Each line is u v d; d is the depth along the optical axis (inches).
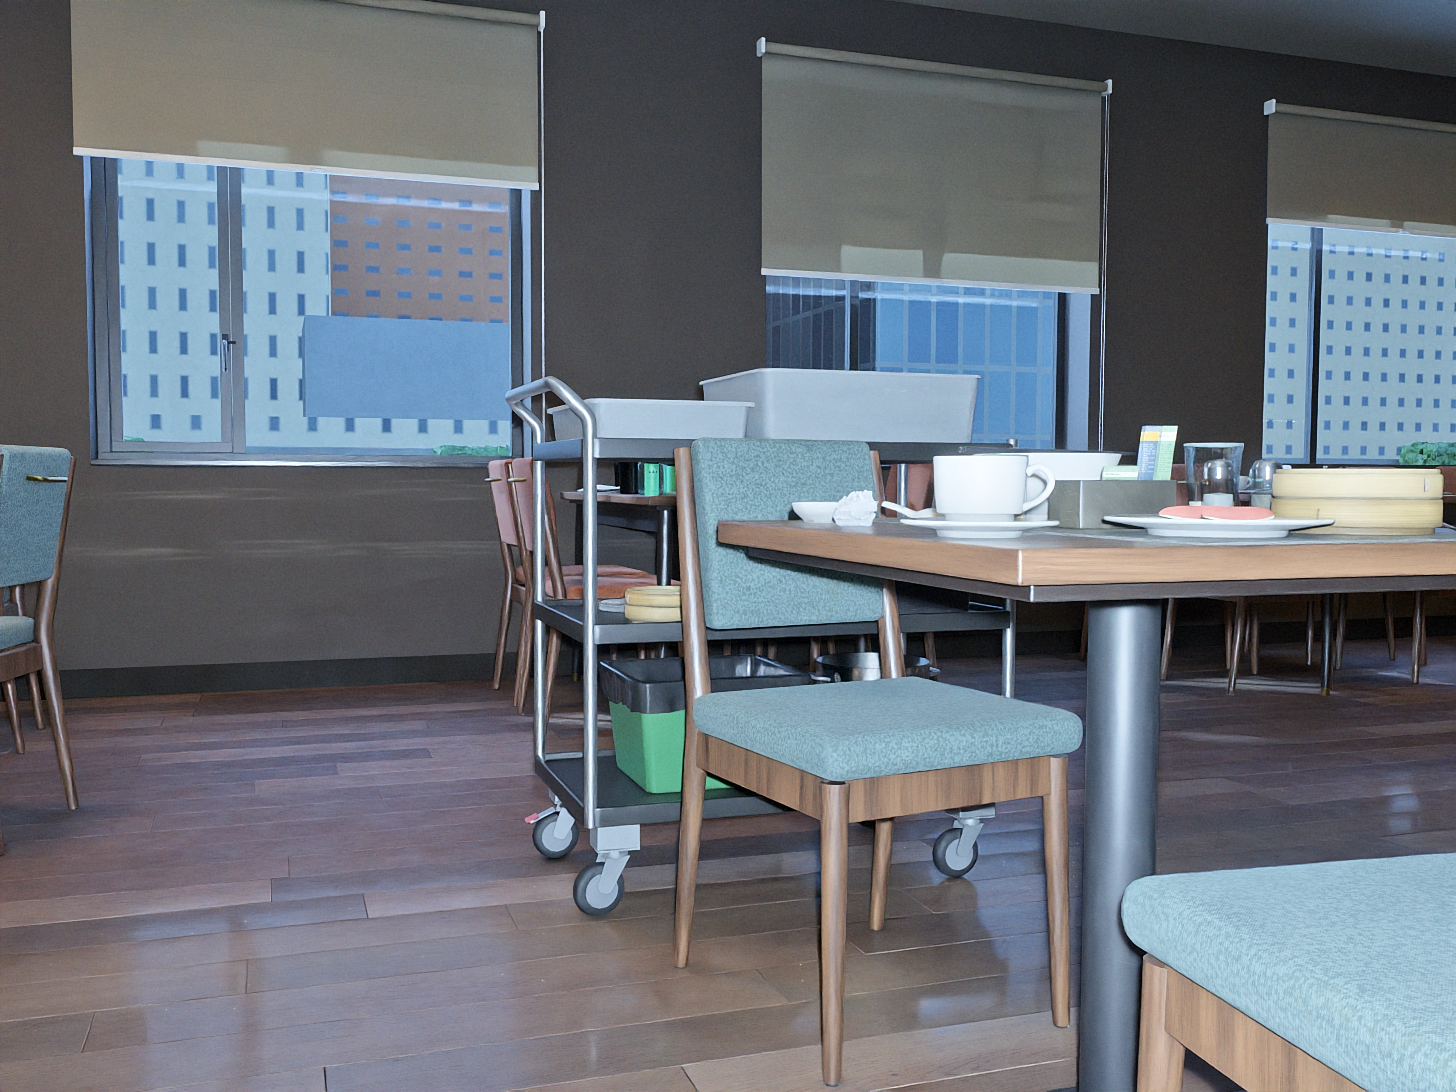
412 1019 76.11
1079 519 53.59
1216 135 243.69
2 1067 69.74
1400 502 46.74
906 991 80.55
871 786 68.67
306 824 118.88
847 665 113.16
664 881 102.42
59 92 181.30
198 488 189.91
